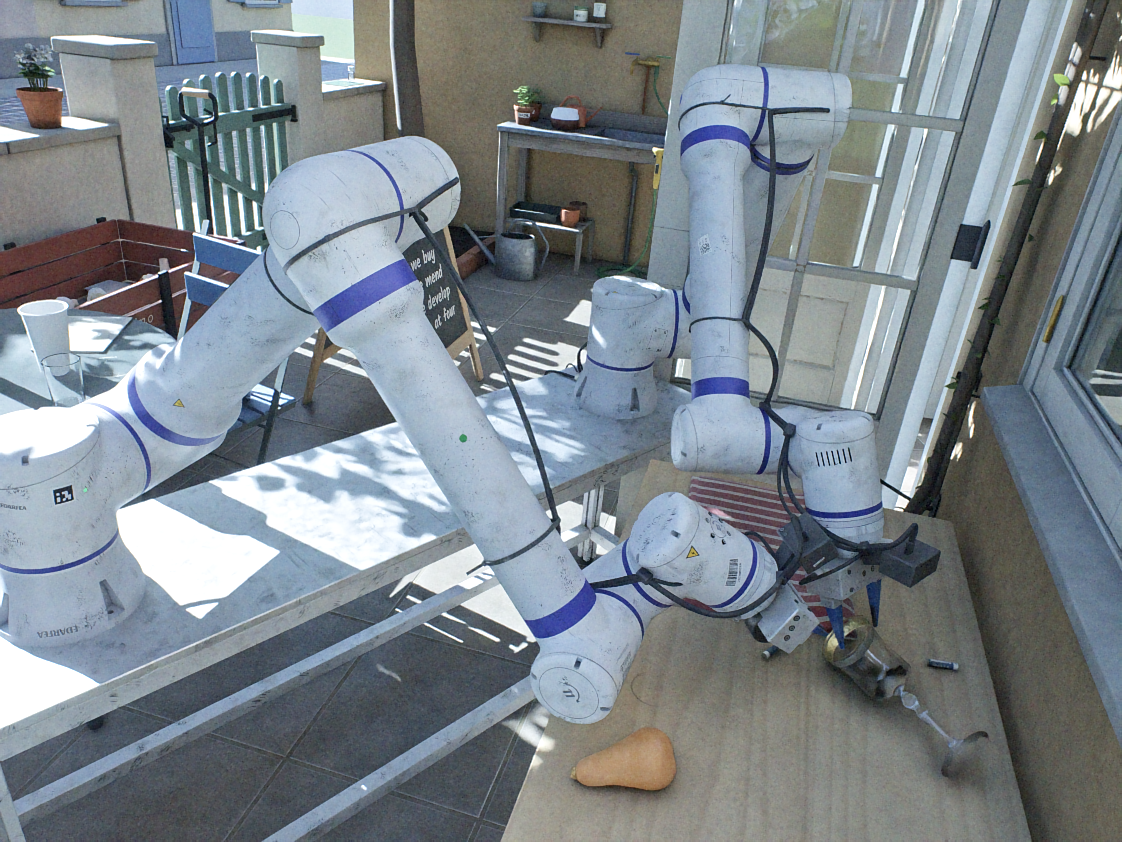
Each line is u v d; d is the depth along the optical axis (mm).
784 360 2084
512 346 3961
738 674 1159
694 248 1289
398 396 864
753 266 1649
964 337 1864
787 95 1322
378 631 1975
